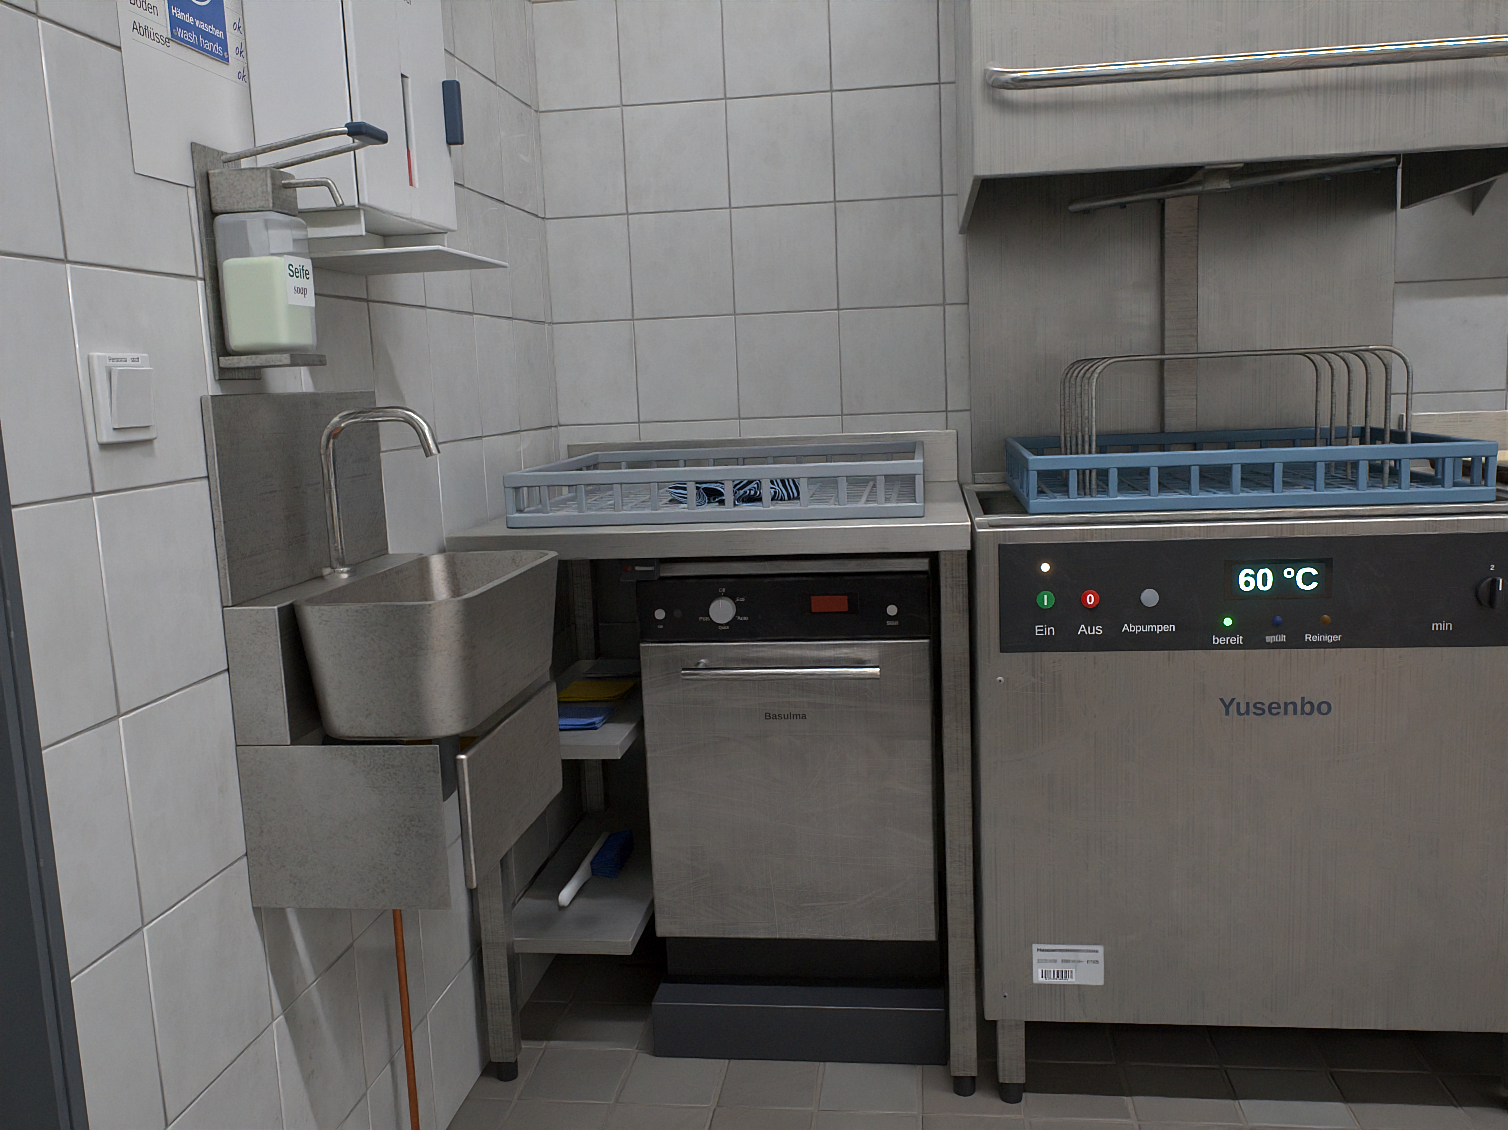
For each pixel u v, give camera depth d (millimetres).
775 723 1990
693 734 2010
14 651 1025
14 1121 1075
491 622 1401
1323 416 2348
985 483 2395
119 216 1178
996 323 2399
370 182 1420
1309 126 1630
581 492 1938
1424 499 1783
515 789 1508
